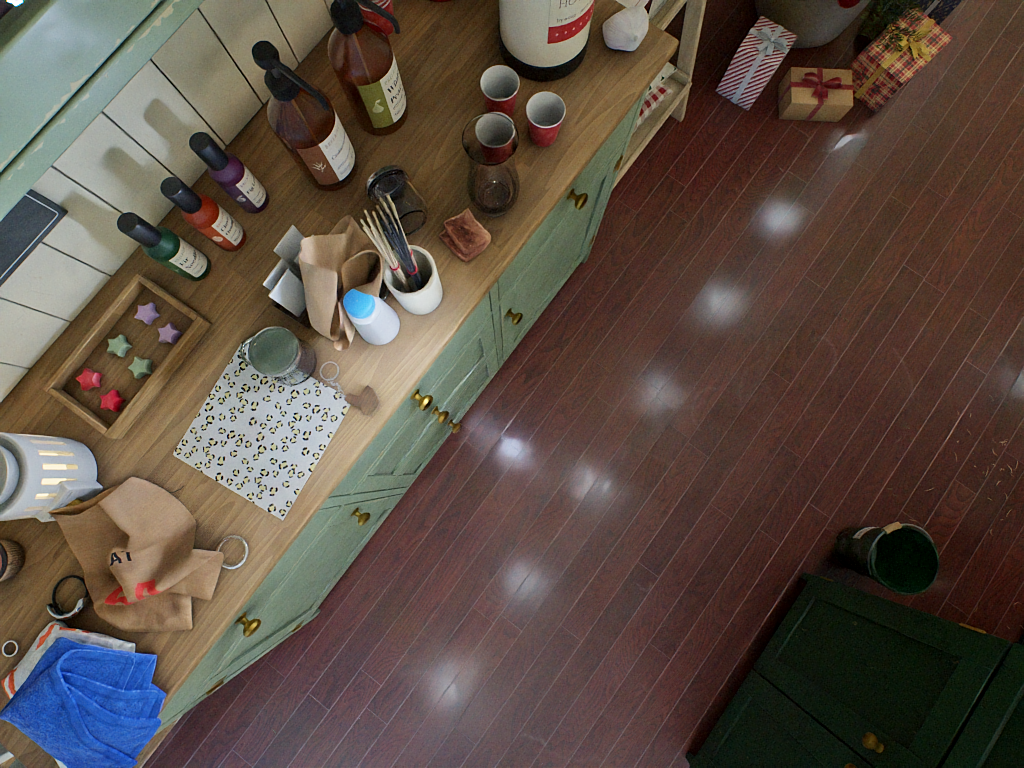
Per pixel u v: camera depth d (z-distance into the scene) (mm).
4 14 356
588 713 1487
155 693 677
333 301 643
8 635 706
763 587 1531
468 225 750
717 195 1703
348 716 1491
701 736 1476
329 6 802
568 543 1553
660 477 1578
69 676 647
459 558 1549
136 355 753
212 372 755
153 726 682
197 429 743
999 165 1711
